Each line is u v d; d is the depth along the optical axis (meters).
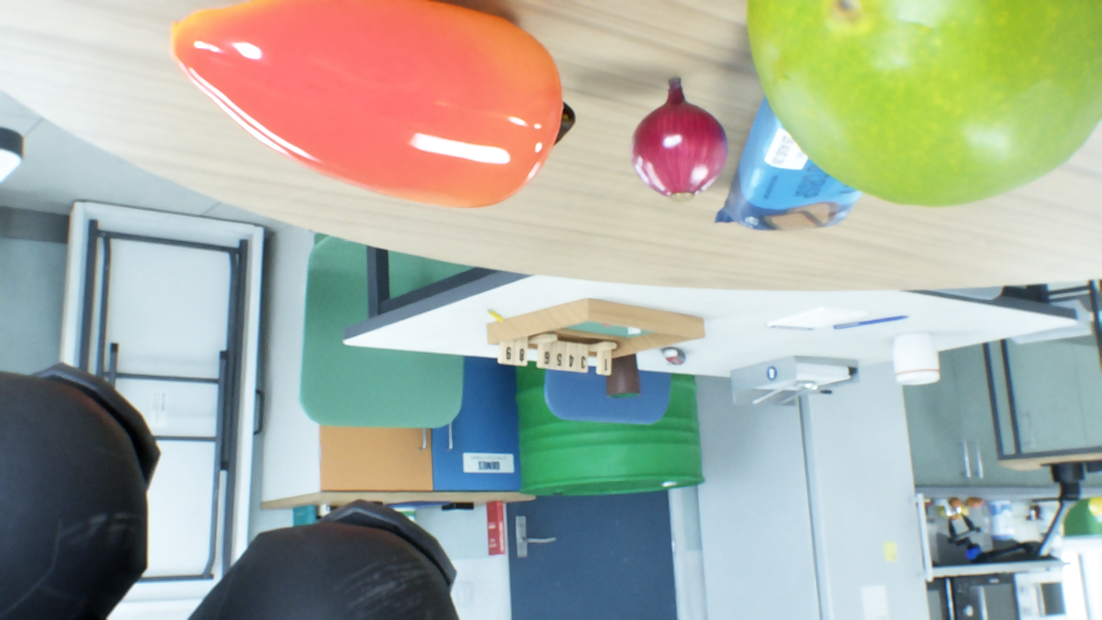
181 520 3.853
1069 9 0.186
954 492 5.359
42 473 0.093
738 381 2.750
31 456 0.093
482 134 0.251
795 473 4.863
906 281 0.555
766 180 0.338
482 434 4.182
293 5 0.236
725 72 0.312
